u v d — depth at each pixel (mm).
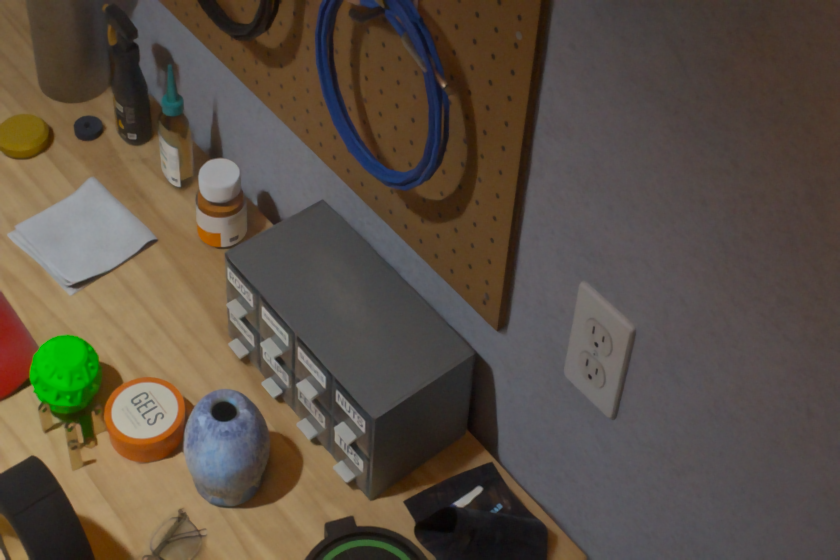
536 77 1149
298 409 1446
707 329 1102
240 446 1315
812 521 1087
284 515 1362
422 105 1293
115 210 1627
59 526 1180
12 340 1475
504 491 1378
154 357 1491
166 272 1581
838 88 903
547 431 1356
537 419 1362
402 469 1391
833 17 885
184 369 1482
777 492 1108
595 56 1086
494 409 1423
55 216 1620
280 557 1328
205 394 1461
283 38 1462
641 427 1225
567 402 1307
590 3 1067
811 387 1031
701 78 1001
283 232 1467
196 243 1616
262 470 1351
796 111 940
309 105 1471
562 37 1110
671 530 1248
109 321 1523
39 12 1693
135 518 1348
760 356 1063
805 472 1072
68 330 1510
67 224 1615
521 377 1357
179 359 1492
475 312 1380
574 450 1329
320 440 1424
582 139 1138
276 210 1664
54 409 1400
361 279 1426
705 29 979
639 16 1028
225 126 1690
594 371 1240
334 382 1342
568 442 1332
